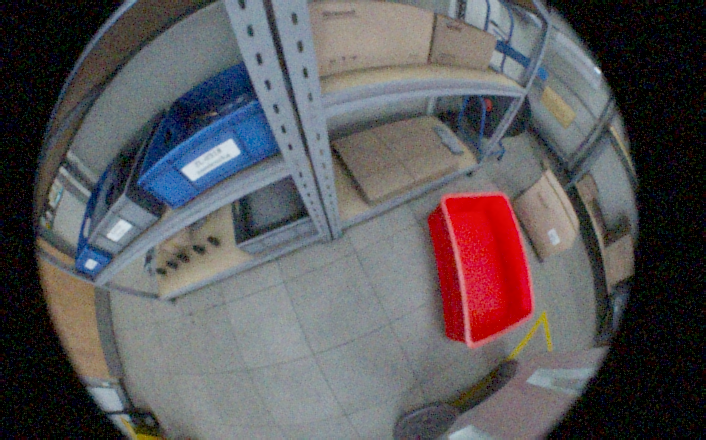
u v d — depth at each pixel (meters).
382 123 0.986
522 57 0.268
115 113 0.247
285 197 0.752
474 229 0.748
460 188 0.857
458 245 0.726
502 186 0.844
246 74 0.417
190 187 0.282
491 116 0.680
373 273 0.722
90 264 0.196
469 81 0.276
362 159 0.765
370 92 0.255
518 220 0.741
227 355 0.590
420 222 0.797
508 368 0.378
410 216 0.814
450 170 0.741
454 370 0.495
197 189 0.294
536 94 0.819
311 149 0.321
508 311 0.551
